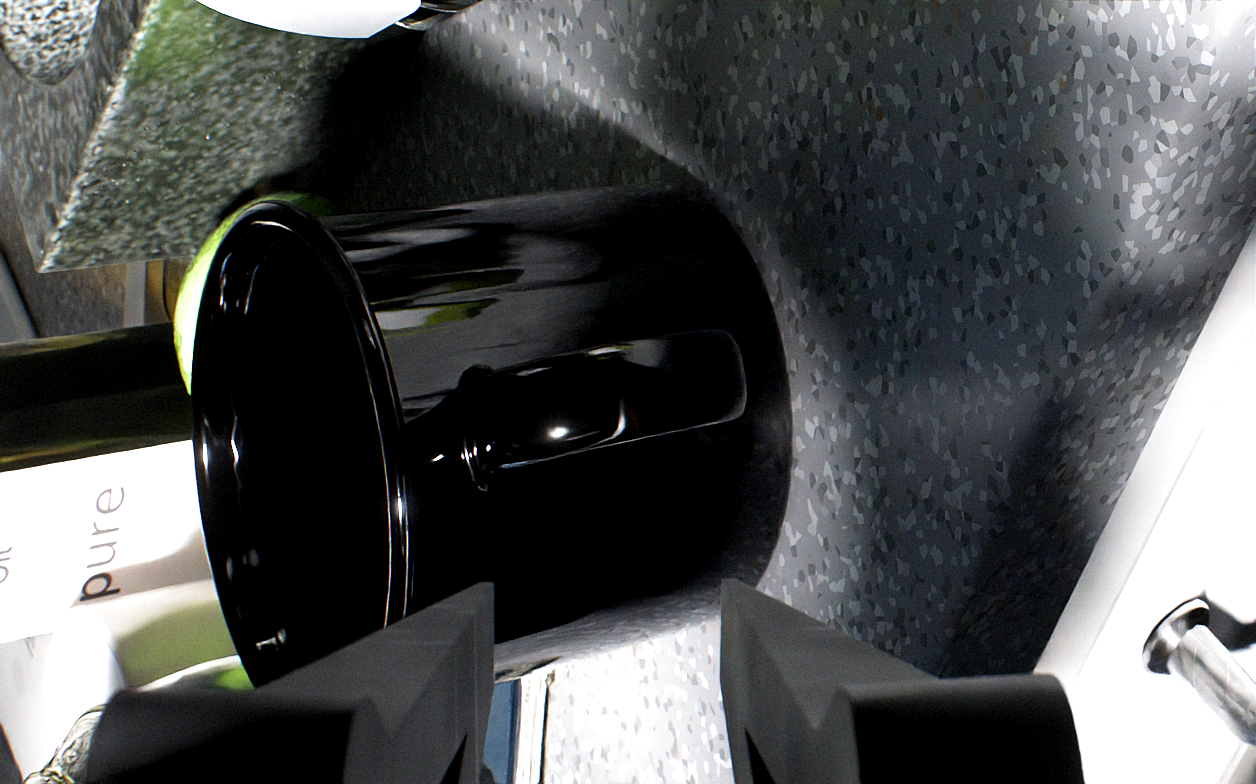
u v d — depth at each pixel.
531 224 0.446
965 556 0.439
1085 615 0.517
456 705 0.220
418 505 0.405
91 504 0.577
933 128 0.432
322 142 0.581
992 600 0.450
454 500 0.411
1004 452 0.427
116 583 0.598
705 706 0.509
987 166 0.422
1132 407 0.439
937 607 0.447
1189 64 0.383
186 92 0.535
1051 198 0.411
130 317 0.693
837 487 0.465
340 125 0.579
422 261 0.422
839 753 0.185
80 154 0.536
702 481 0.453
